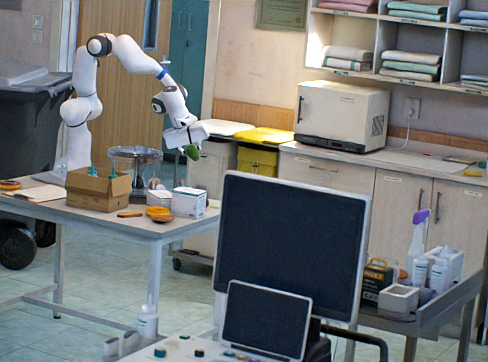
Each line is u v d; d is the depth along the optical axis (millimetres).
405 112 6488
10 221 6644
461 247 5945
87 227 4998
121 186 5044
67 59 7703
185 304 6329
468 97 6332
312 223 3163
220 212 3299
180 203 5039
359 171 6168
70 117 5397
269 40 6876
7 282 6427
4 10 7816
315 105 6314
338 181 6235
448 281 3980
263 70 6921
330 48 6460
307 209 3167
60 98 6946
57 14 7583
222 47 7035
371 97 6195
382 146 6452
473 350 5939
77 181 5034
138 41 8329
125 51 5338
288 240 3202
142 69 5362
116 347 3098
